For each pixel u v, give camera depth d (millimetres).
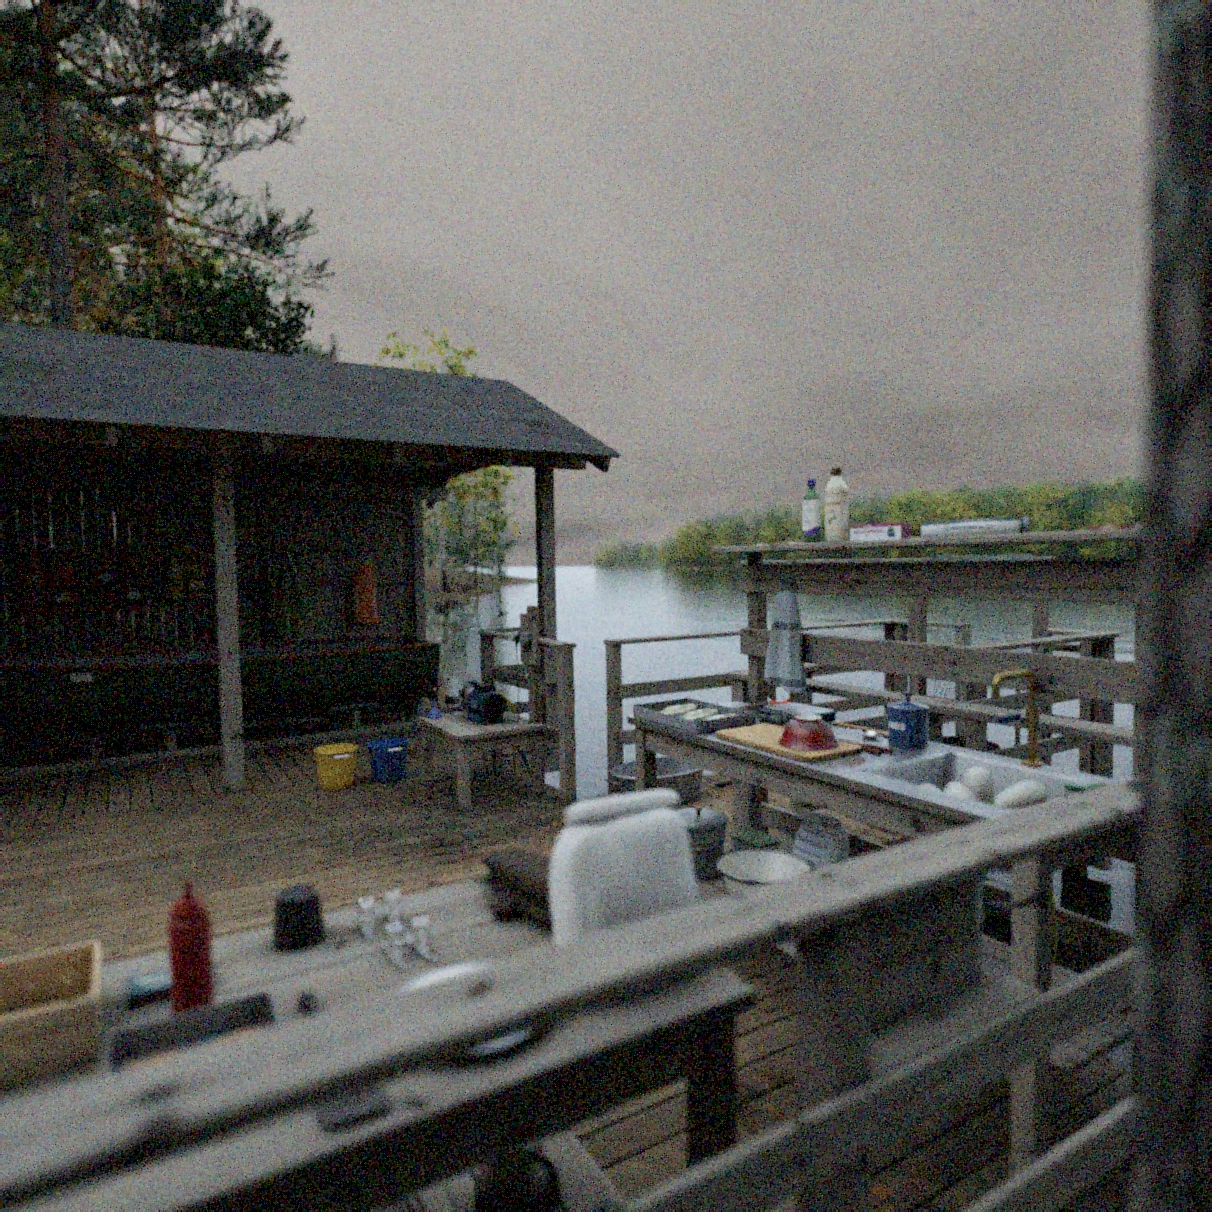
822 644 2968
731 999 1224
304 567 8705
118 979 1311
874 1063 1229
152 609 7975
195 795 5282
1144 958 625
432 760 5427
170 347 6347
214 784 5541
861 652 2813
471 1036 841
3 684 5660
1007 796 2074
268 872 3910
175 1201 847
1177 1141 606
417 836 4399
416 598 9249
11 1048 1040
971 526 2362
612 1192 1559
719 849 2970
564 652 4973
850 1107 1144
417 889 3682
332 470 8740
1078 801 1587
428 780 5417
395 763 5520
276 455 7645
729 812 4749
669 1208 981
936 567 2541
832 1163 1129
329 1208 949
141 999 1225
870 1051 1259
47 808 5039
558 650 5013
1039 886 1749
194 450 7295
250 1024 1161
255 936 1458
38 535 7476
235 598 5275
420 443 5450
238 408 5253
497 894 1627
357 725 6985
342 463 8662
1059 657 2219
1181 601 591
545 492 6421
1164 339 596
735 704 3314
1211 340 575
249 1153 915
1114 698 2099
